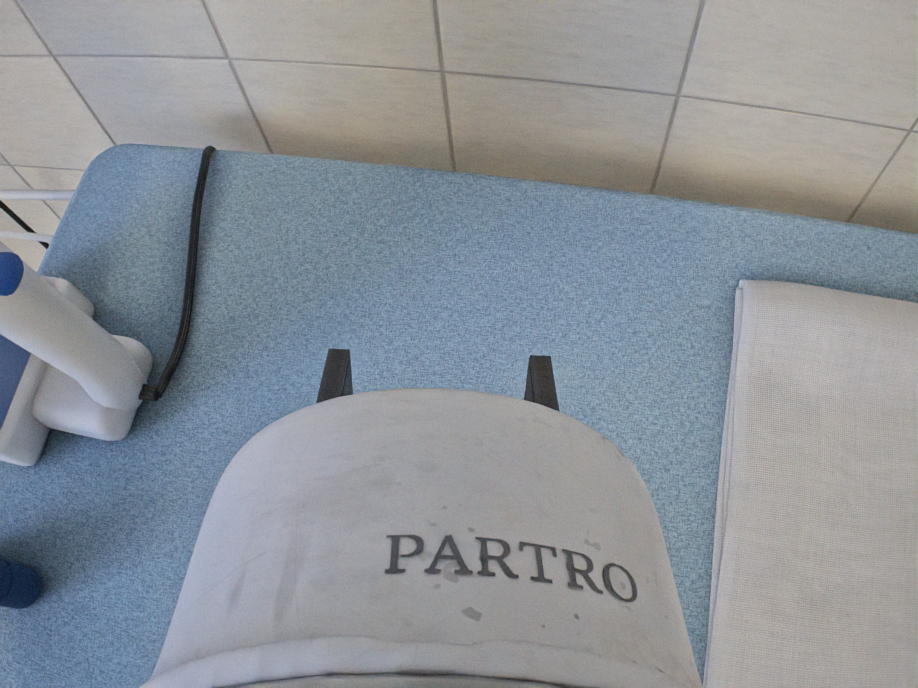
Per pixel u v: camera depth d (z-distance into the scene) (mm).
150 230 458
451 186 455
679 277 418
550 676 60
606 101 451
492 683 58
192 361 416
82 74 510
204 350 418
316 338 417
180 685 64
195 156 481
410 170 464
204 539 98
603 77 432
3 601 332
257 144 561
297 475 96
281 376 408
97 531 376
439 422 101
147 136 574
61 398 378
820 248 420
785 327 378
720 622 331
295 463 98
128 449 395
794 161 464
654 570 94
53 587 364
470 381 399
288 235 448
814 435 366
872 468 357
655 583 92
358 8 416
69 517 380
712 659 324
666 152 484
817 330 375
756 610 331
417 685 57
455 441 98
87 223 465
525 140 501
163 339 423
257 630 77
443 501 89
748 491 355
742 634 327
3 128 594
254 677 60
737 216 433
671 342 401
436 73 457
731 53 394
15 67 512
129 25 455
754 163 475
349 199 456
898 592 330
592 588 84
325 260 438
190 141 571
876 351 371
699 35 387
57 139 598
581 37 407
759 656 322
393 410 104
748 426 369
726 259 421
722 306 408
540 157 515
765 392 377
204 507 379
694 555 352
